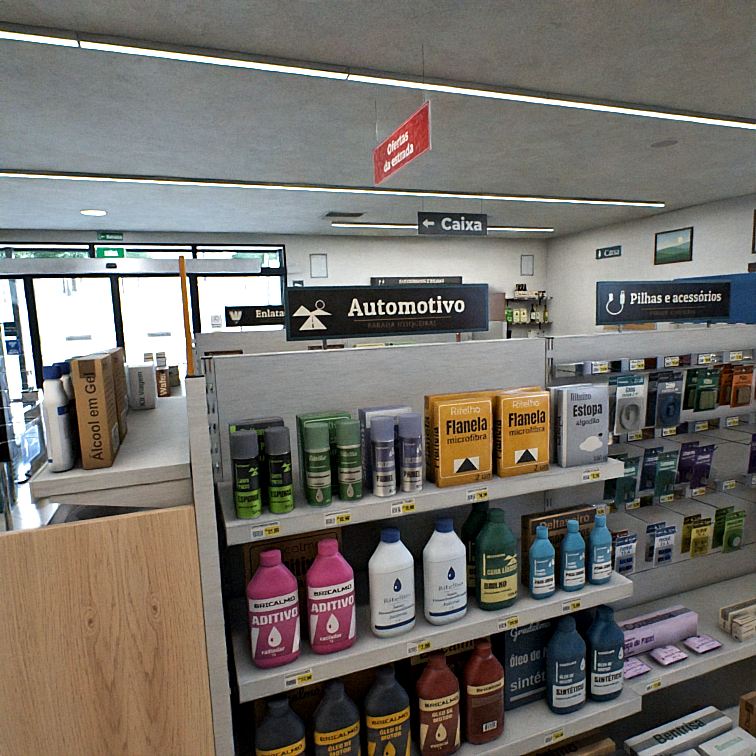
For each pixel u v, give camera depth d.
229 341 3.473
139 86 2.574
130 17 1.985
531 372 1.616
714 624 1.749
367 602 1.326
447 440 1.213
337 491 1.203
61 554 0.841
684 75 2.662
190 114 2.950
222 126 3.153
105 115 2.922
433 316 1.506
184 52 2.198
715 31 2.237
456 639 1.210
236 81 2.556
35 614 0.837
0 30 1.980
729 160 4.317
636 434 1.753
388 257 7.985
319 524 1.107
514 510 1.651
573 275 8.376
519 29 2.166
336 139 3.460
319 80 2.576
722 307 1.893
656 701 1.823
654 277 6.942
